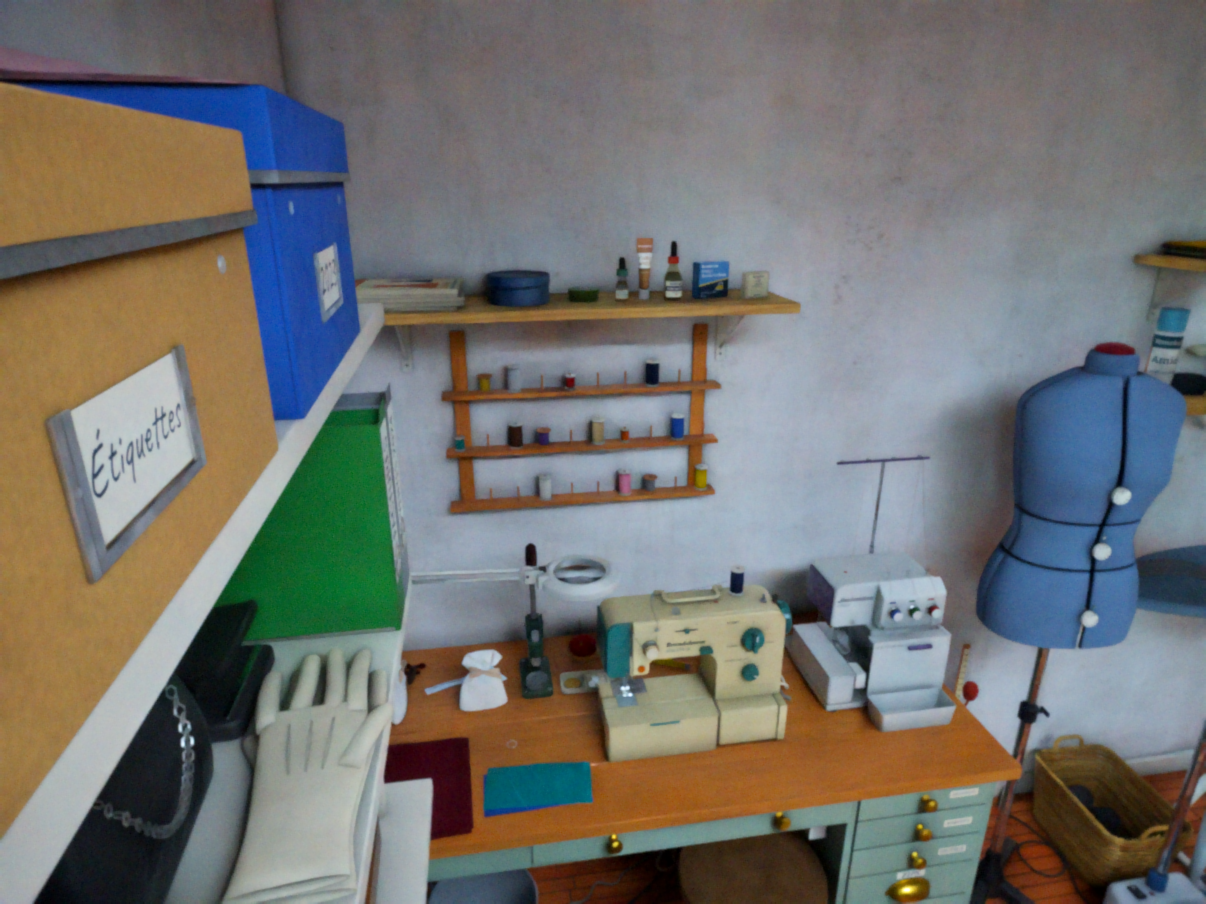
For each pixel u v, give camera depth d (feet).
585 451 5.759
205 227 0.798
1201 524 7.041
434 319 4.528
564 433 5.680
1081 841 6.816
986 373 6.105
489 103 4.823
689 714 4.865
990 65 5.265
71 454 0.536
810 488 6.203
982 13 5.136
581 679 5.654
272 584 2.215
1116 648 7.411
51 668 0.505
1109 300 6.062
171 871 1.479
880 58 5.126
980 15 5.138
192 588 0.754
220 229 0.845
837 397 5.957
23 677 0.475
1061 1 5.195
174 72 2.841
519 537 5.917
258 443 0.990
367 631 2.319
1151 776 8.055
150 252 0.696
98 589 0.571
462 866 4.463
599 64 4.851
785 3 4.910
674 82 4.963
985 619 5.673
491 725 5.199
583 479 5.837
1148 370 5.933
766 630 4.873
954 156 5.445
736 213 5.326
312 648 2.249
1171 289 6.122
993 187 5.574
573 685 5.572
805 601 6.589
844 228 5.494
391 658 2.202
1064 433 4.965
